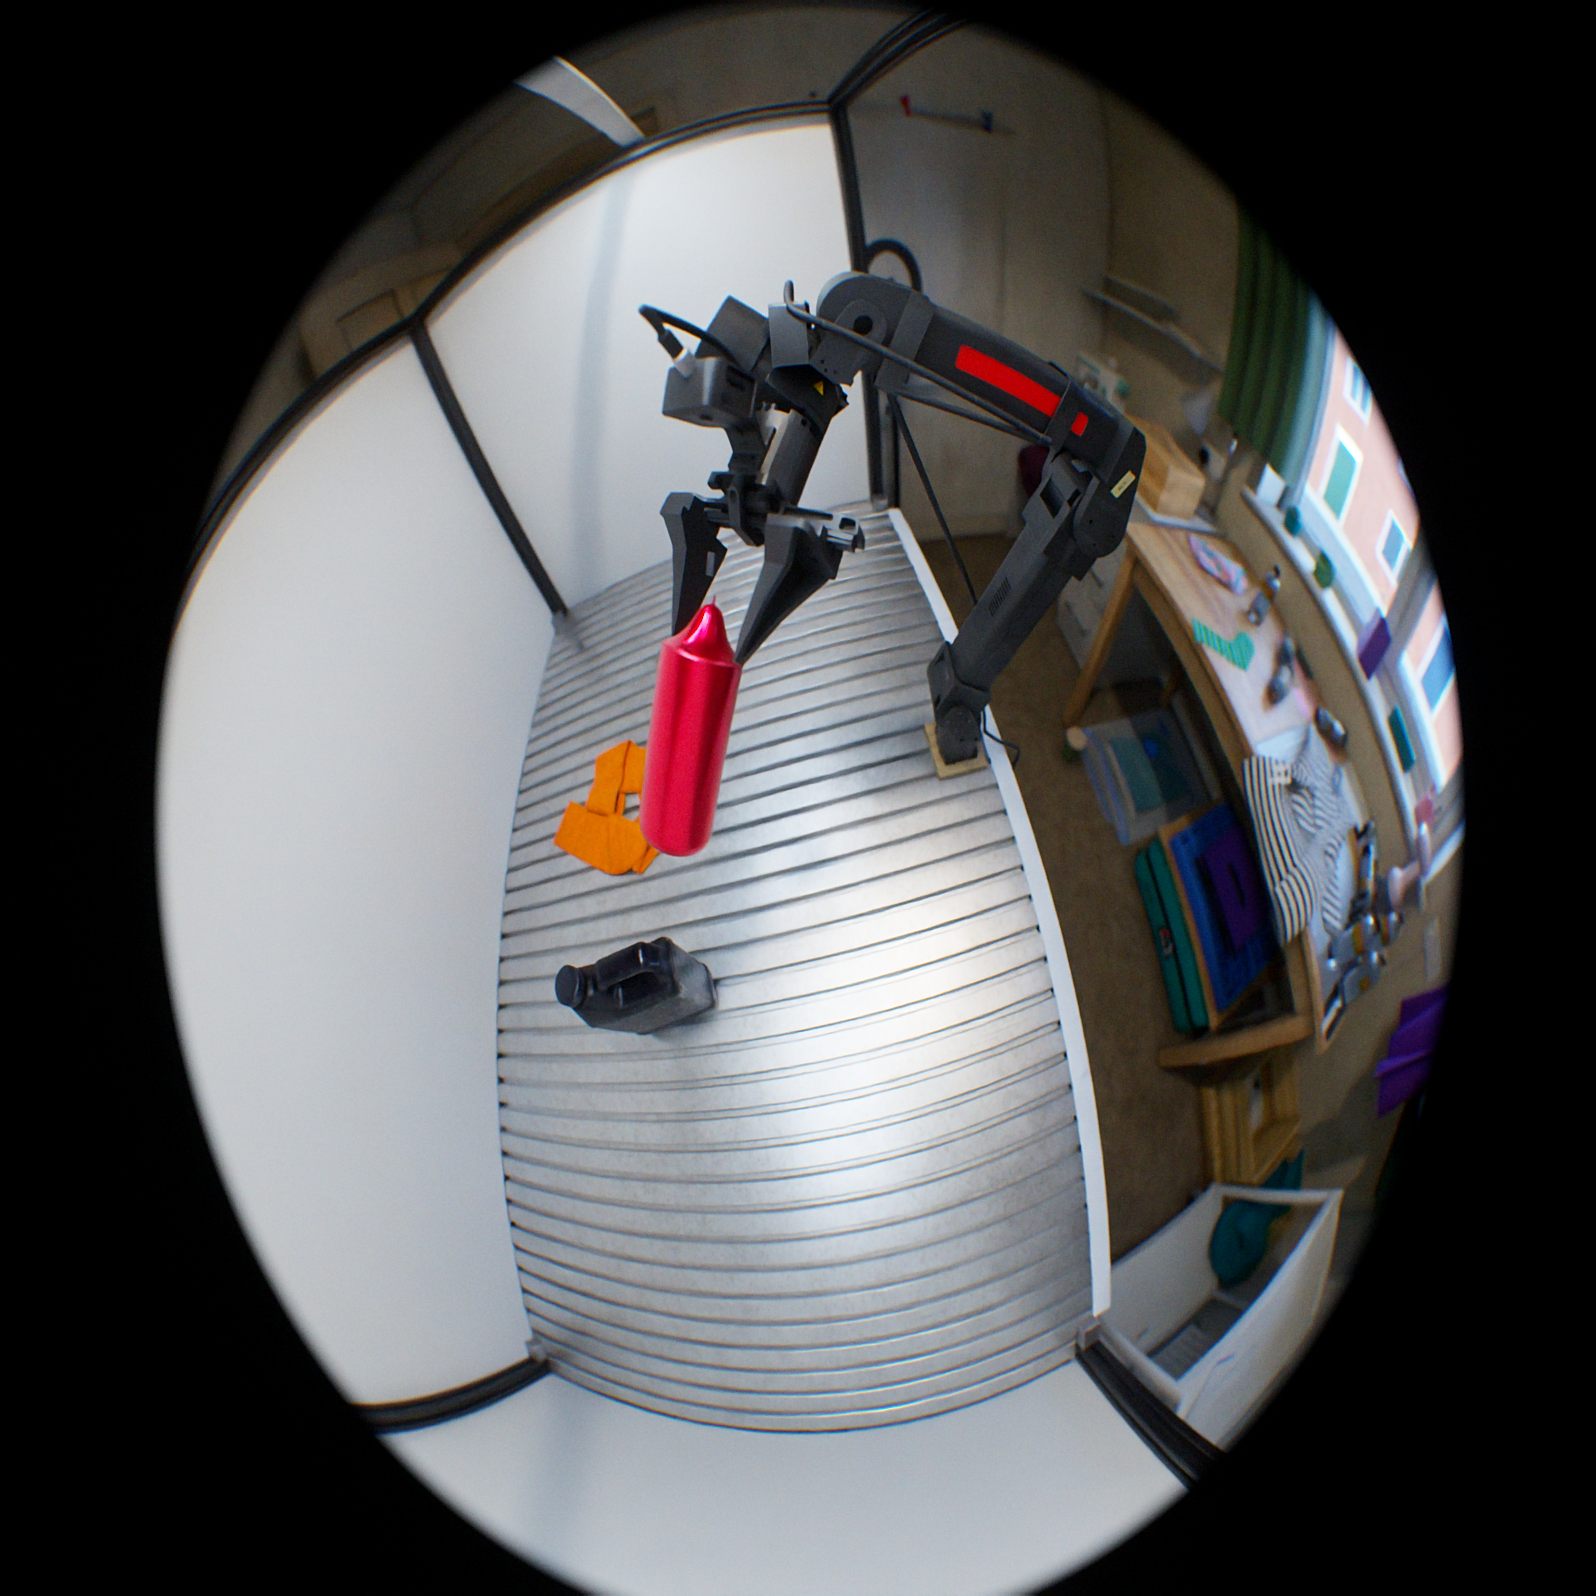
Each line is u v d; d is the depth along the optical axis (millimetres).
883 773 614
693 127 179
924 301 167
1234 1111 671
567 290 379
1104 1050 1004
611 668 811
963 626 453
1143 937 1096
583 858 642
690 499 257
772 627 268
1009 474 1653
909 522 1876
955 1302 334
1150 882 1072
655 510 819
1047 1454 117
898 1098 451
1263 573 672
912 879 549
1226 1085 740
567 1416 212
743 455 235
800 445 239
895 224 748
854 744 648
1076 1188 357
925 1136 428
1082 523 269
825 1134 458
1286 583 572
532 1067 521
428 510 443
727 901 579
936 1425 239
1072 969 1122
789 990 521
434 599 493
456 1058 440
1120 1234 749
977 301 976
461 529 548
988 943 502
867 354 198
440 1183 318
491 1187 414
